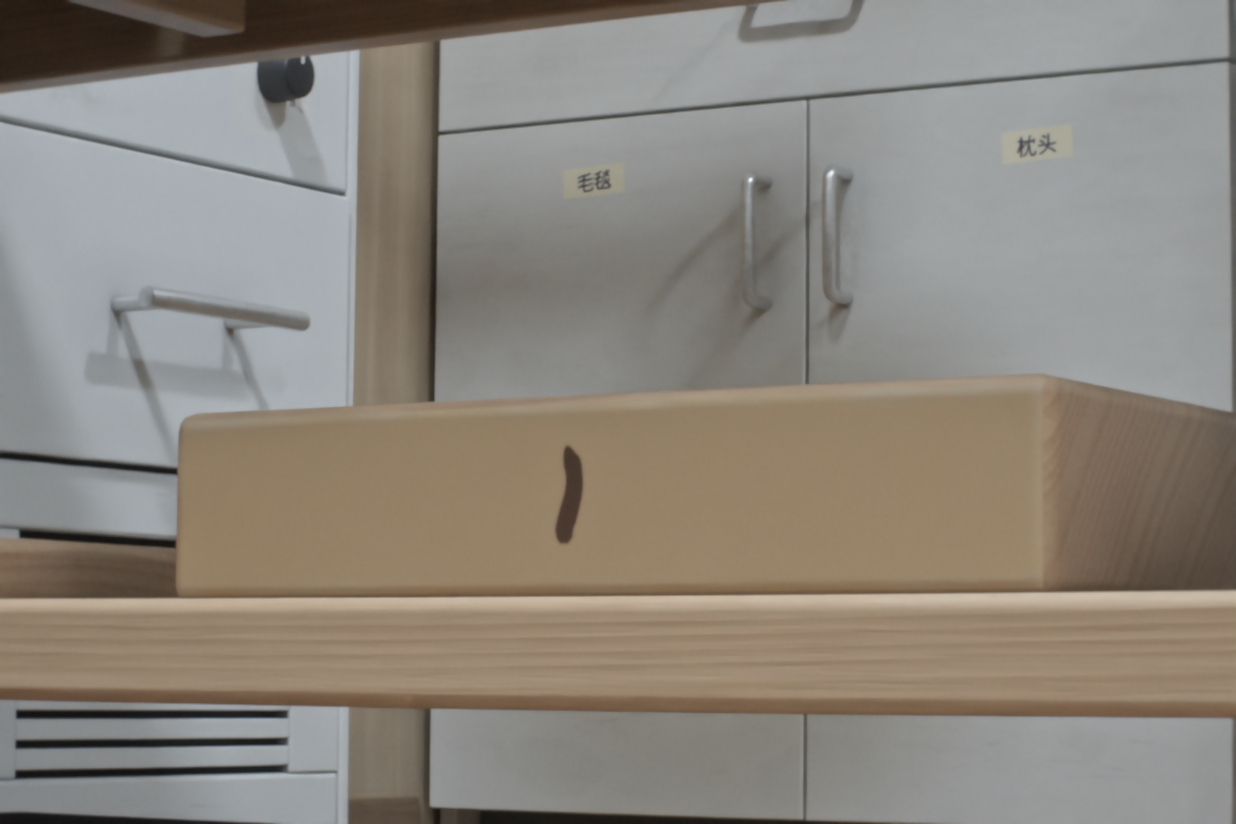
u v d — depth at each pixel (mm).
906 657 535
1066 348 2408
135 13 1325
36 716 1817
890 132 2497
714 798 2538
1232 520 639
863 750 2473
